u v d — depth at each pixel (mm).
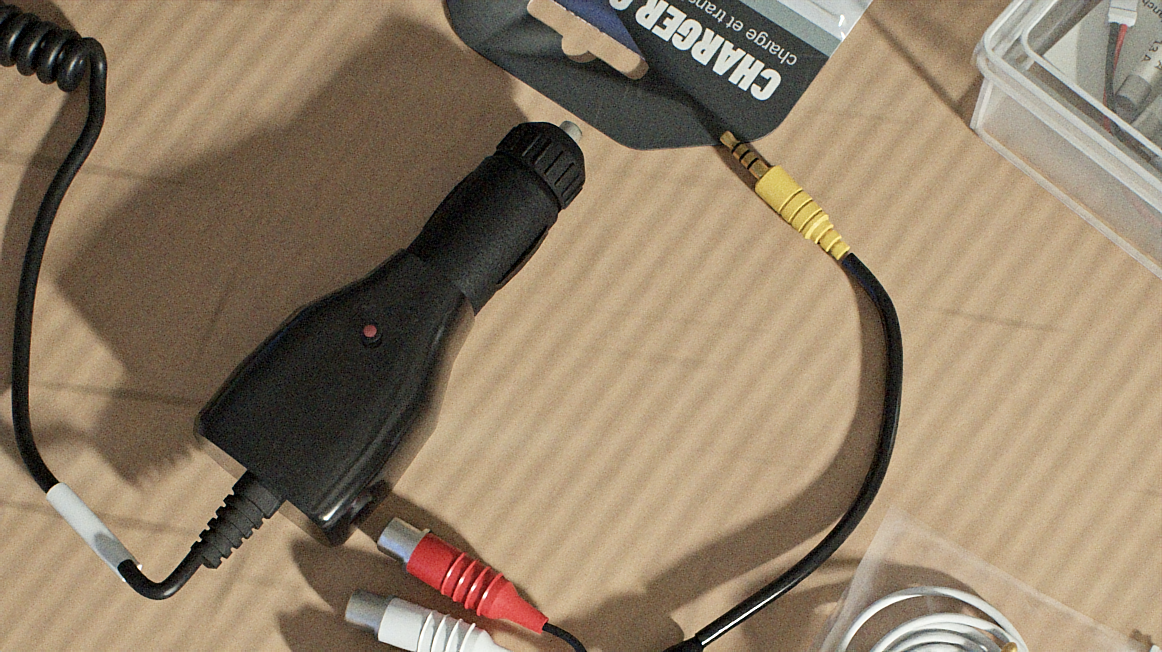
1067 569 492
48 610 492
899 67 517
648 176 512
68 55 503
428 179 512
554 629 483
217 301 506
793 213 503
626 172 512
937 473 496
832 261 507
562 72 516
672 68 516
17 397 496
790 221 505
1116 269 506
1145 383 500
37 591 493
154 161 513
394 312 481
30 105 517
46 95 517
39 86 518
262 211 511
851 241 508
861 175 511
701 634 482
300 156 513
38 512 496
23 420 493
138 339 505
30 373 503
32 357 504
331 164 513
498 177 490
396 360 478
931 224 509
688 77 515
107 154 514
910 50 518
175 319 505
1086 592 491
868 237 508
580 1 519
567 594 491
